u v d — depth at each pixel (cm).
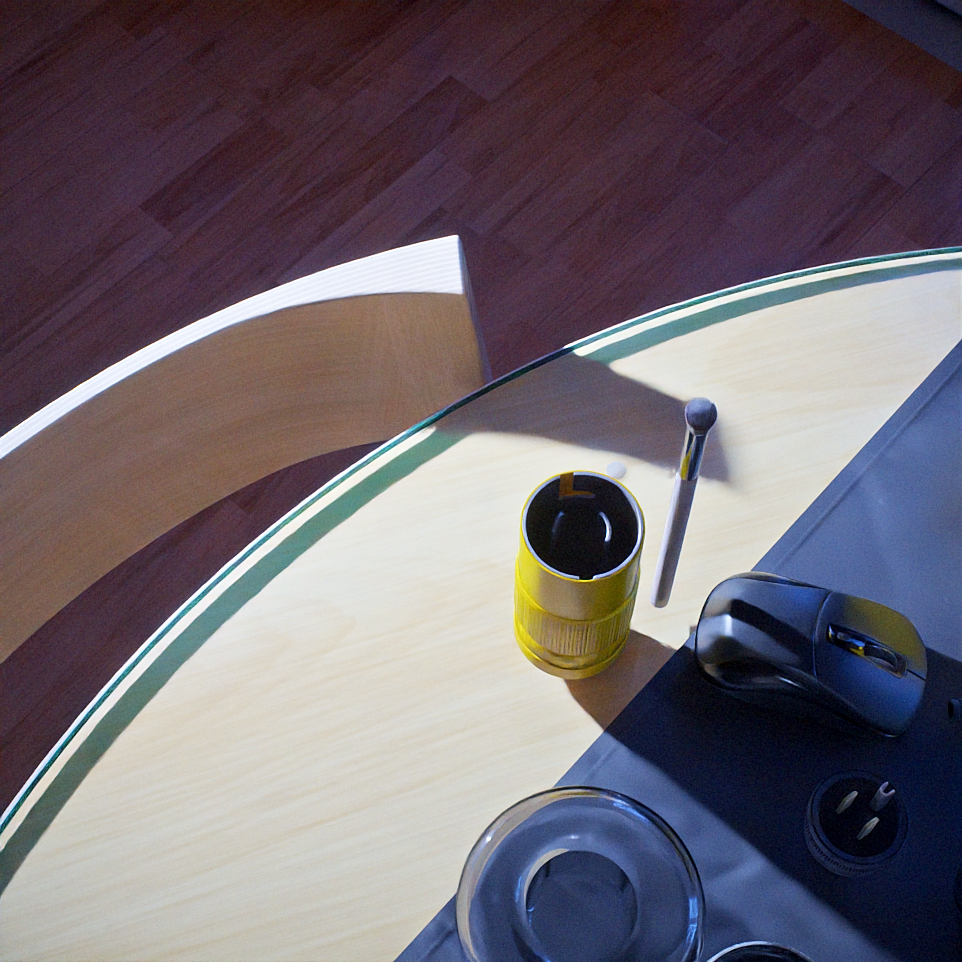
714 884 66.4
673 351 80.5
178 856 67.7
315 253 177.0
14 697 151.0
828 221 179.3
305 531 75.4
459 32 193.5
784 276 82.8
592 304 173.6
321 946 65.9
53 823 68.4
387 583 74.1
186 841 68.0
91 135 185.4
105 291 174.4
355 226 178.8
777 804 68.1
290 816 68.6
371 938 66.0
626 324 81.3
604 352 80.5
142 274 175.5
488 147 184.6
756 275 175.6
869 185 181.8
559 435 78.0
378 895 66.9
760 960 64.8
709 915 65.7
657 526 75.6
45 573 80.9
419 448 77.7
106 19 194.5
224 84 189.3
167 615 155.2
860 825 62.7
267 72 190.3
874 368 80.0
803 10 195.4
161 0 196.1
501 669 72.0
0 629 80.3
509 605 73.5
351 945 65.9
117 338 171.3
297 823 68.4
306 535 75.3
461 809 68.8
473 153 184.1
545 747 70.1
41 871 67.4
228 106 187.6
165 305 173.5
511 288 174.6
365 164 183.3
